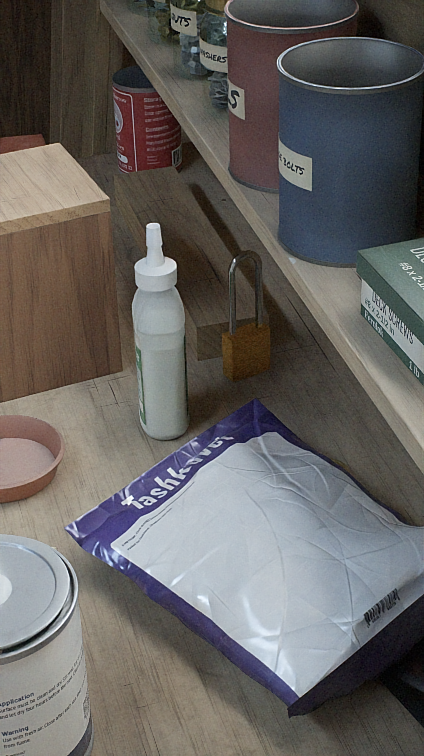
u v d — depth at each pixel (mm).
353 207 904
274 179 1027
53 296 1127
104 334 1167
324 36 968
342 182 895
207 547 908
